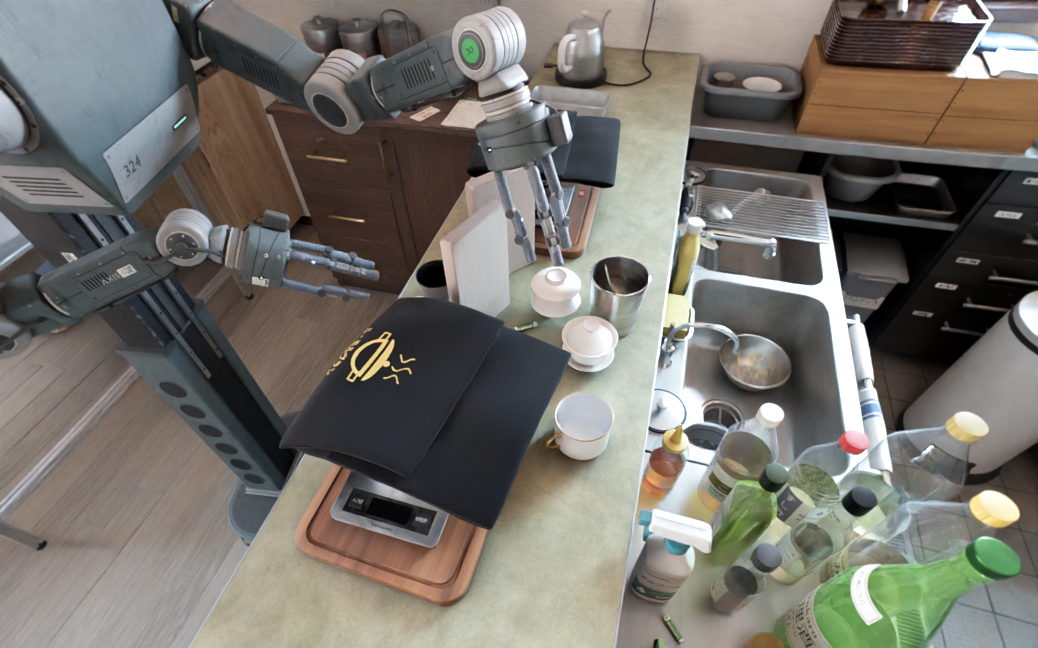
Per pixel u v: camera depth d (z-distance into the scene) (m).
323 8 1.939
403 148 1.811
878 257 1.865
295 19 2.002
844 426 1.010
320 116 0.830
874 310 2.028
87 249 0.865
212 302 2.482
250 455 1.369
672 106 1.464
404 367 0.706
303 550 0.672
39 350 2.321
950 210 1.627
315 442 0.631
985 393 1.567
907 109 1.416
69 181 0.663
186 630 1.554
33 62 0.573
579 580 0.655
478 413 0.649
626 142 1.343
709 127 1.582
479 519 0.578
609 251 1.064
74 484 1.883
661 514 0.655
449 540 0.673
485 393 0.669
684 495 0.932
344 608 0.643
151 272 0.772
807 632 0.682
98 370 2.232
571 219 1.105
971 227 1.602
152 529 1.762
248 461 1.396
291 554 0.688
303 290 0.879
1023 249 1.610
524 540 0.690
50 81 0.591
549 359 0.722
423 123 1.705
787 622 0.738
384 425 0.645
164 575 1.660
